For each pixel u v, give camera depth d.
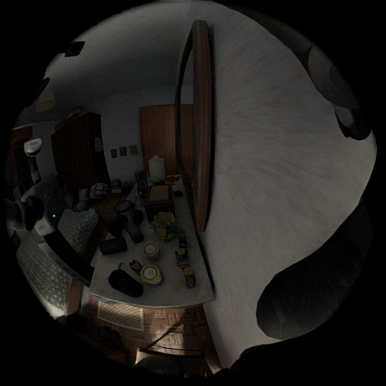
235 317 0.125
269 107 0.075
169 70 1.224
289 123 0.059
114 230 0.420
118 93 1.649
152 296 0.232
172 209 0.572
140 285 0.248
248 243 0.139
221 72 0.132
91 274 0.468
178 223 0.576
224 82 0.137
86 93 0.955
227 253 0.211
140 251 0.401
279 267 0.073
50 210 0.203
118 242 0.357
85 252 0.691
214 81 0.170
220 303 0.230
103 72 0.655
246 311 0.100
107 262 0.311
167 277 0.309
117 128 2.100
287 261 0.065
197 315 0.545
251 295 0.105
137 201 0.759
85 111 1.279
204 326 0.428
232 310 0.148
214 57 0.127
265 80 0.061
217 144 0.227
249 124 0.115
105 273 0.262
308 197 0.054
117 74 0.900
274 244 0.089
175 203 0.747
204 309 0.532
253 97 0.091
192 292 0.259
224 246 0.228
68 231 0.627
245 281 0.131
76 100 0.940
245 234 0.148
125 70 0.879
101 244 0.324
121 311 0.439
